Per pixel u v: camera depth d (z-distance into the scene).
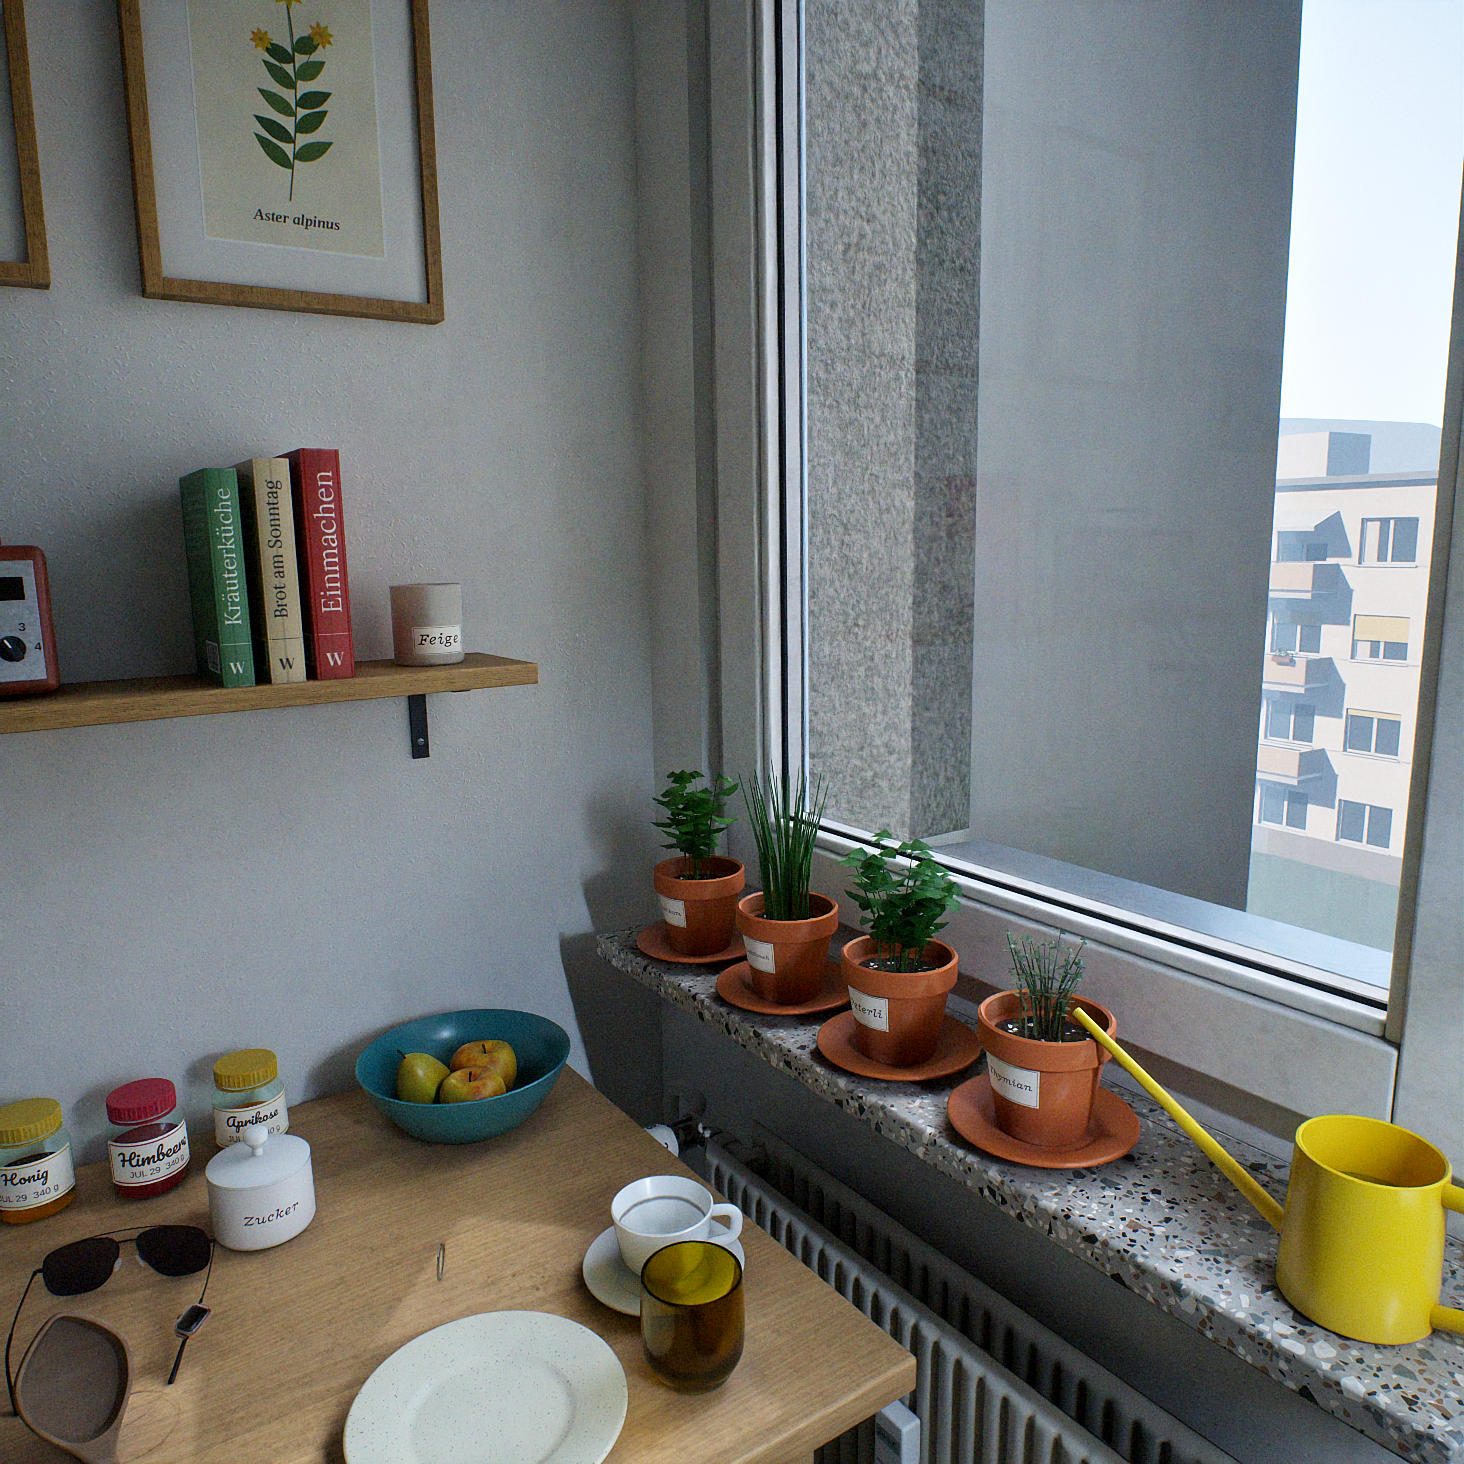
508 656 1.335
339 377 1.178
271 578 1.019
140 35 1.005
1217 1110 0.851
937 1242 1.108
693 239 1.266
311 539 1.036
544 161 1.274
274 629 1.027
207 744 1.153
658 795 1.475
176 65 1.032
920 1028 0.950
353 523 1.208
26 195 0.973
